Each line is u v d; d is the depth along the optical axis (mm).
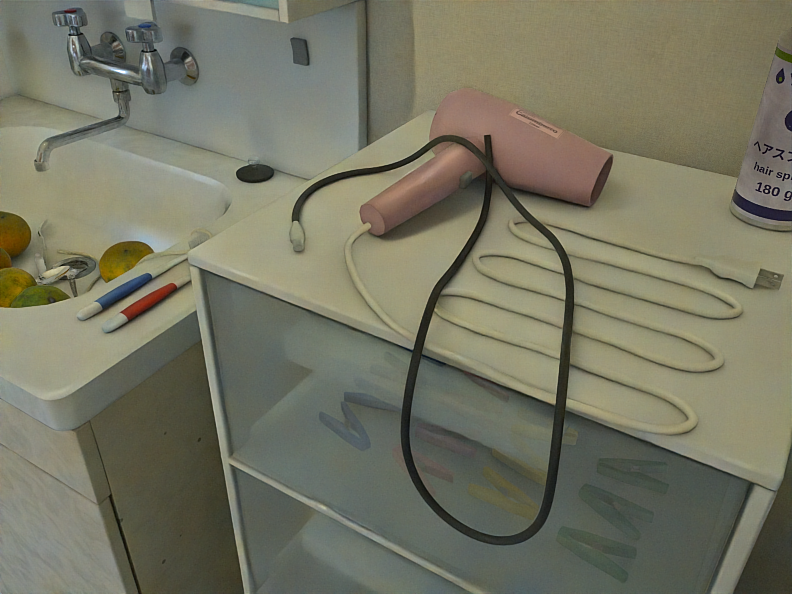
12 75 1335
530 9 801
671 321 538
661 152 798
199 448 895
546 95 837
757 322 538
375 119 981
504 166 684
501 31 830
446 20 859
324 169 1038
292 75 989
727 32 710
